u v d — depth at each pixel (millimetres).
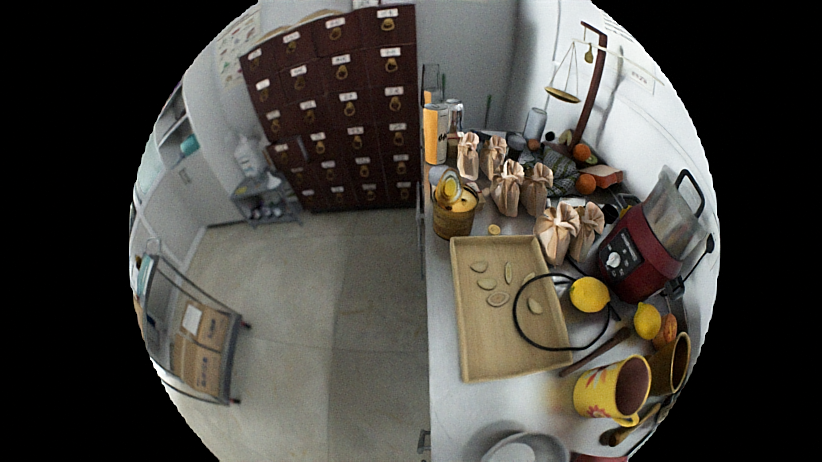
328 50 666
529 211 425
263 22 550
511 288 336
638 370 165
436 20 803
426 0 684
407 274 1316
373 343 1071
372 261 1375
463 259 372
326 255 1409
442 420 229
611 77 358
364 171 1274
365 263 1367
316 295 1235
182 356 555
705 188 130
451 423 226
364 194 1431
